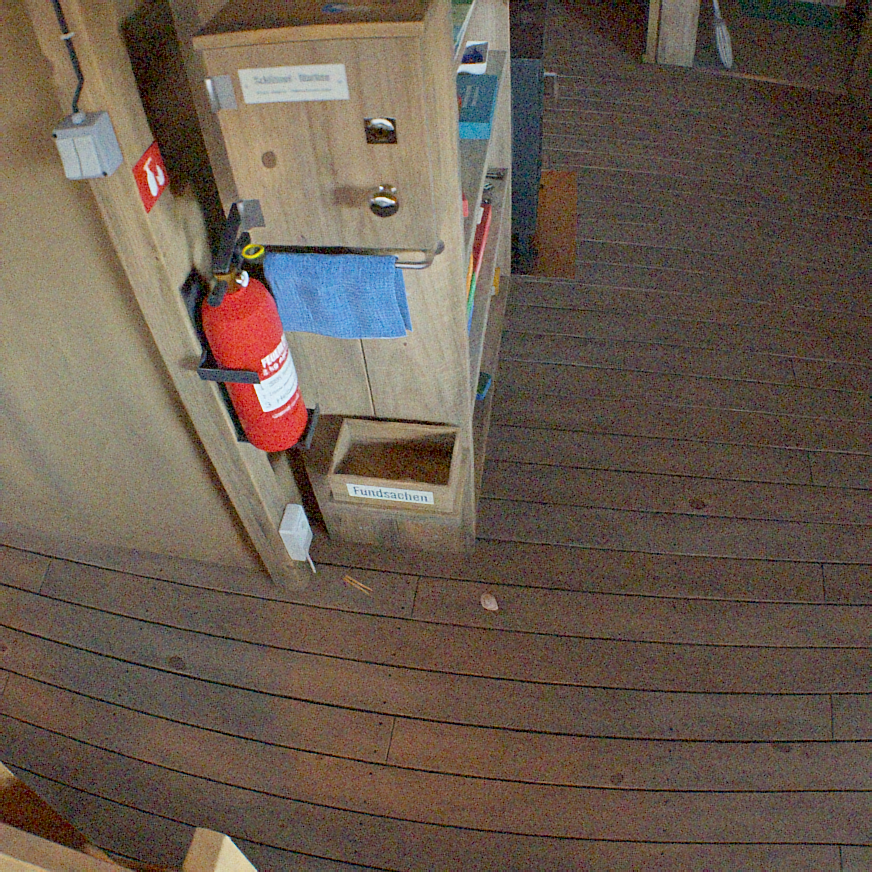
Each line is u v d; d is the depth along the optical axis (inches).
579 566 65.79
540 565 66.17
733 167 103.70
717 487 69.69
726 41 121.47
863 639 58.06
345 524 66.44
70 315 43.20
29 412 52.61
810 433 72.65
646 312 84.94
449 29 30.41
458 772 55.04
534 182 82.69
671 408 76.03
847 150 107.18
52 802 53.49
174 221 37.01
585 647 60.95
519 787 53.87
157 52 35.17
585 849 50.10
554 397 77.97
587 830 51.08
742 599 62.18
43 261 39.68
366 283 40.01
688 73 124.10
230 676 61.15
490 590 65.01
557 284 88.70
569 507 69.67
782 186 100.32
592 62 127.16
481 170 50.29
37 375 49.09
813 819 48.99
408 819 52.88
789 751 52.90
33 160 33.65
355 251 41.70
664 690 58.09
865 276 87.42
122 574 67.90
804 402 75.25
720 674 58.06
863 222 94.70
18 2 26.21
